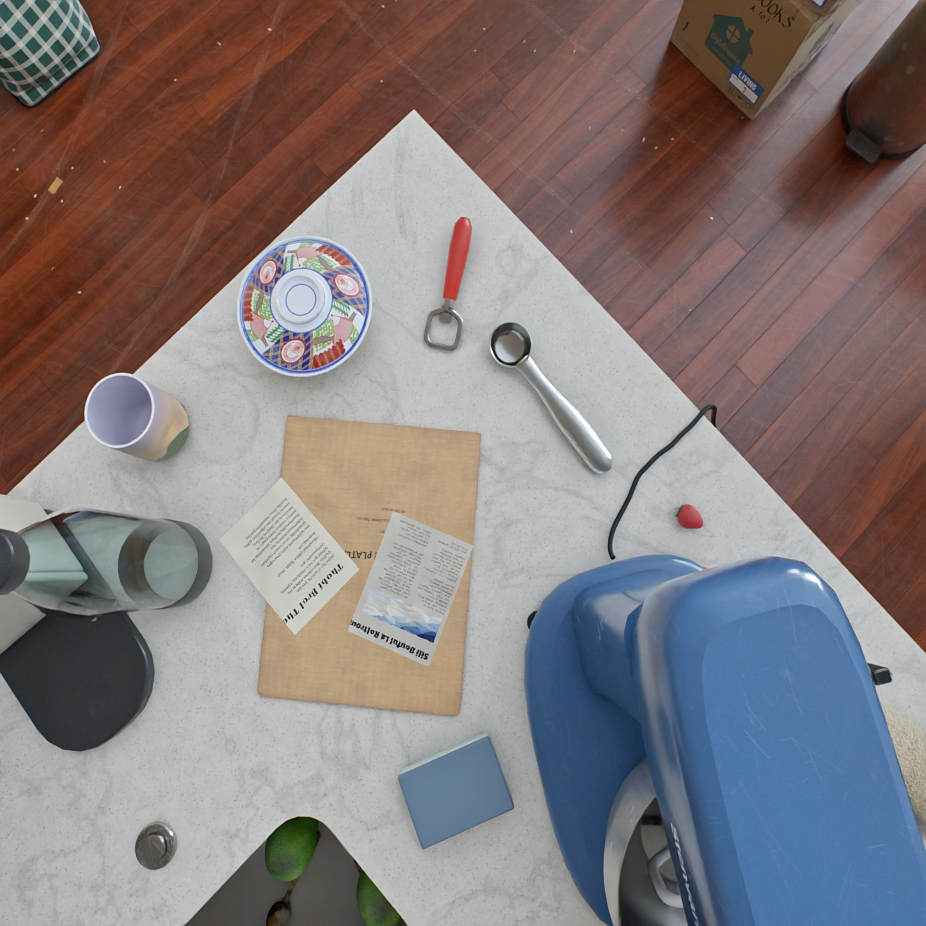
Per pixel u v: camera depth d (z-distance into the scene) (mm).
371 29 1799
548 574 705
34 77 1696
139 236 1724
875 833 344
